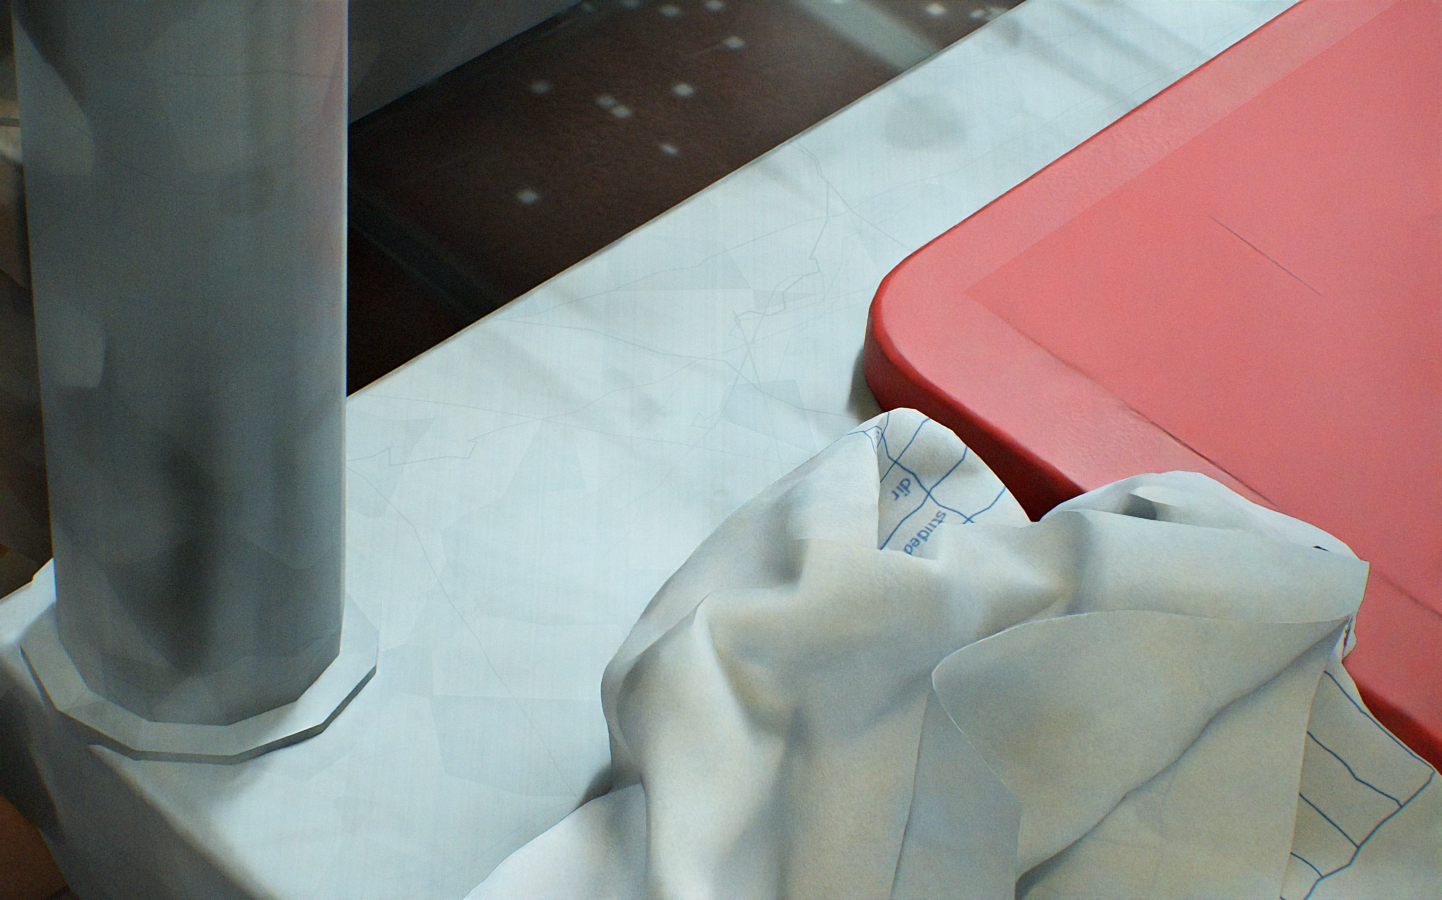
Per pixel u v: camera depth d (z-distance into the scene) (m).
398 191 0.925
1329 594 0.449
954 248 0.567
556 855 0.466
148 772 0.495
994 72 0.621
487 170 0.934
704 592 0.474
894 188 0.597
